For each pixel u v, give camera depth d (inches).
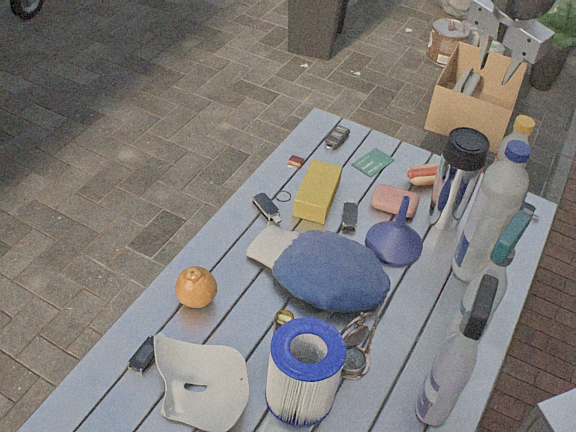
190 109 106.37
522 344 78.14
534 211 52.22
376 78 117.07
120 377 39.89
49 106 104.55
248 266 46.74
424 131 106.91
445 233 50.53
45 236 84.75
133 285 80.31
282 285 44.69
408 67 120.72
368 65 119.92
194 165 96.73
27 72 111.17
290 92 111.73
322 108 109.16
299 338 37.12
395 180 54.45
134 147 98.74
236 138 101.85
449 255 48.92
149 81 111.38
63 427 36.85
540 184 99.91
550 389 73.73
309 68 117.56
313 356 38.35
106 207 89.40
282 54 120.32
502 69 111.82
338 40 125.82
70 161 95.47
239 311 43.91
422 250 49.08
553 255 89.21
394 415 39.19
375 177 54.64
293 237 47.50
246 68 116.05
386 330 43.68
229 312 44.28
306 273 44.38
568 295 84.19
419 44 127.31
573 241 91.56
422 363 41.99
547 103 116.60
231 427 37.88
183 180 94.29
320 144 57.55
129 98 107.37
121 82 110.57
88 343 73.82
